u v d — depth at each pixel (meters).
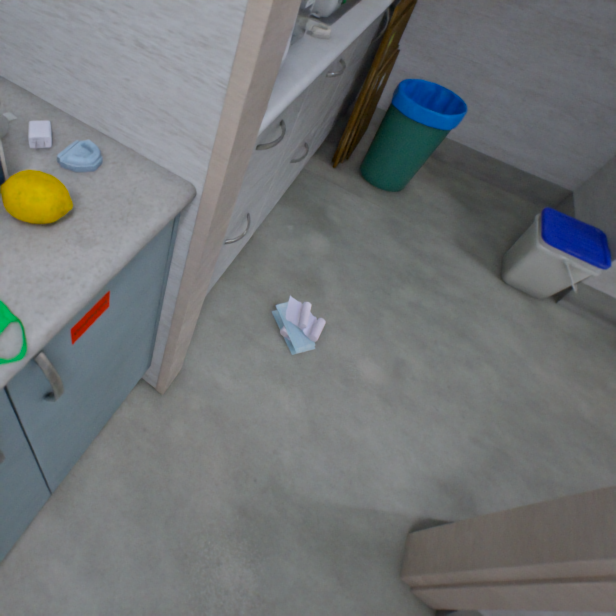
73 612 0.962
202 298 1.047
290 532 1.123
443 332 1.642
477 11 2.029
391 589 1.077
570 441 1.419
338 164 2.303
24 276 0.539
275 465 1.228
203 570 1.043
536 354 1.638
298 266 1.762
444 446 1.341
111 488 1.129
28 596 0.968
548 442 1.405
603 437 1.449
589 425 1.470
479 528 0.925
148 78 0.635
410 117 1.889
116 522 1.081
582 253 1.641
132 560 1.036
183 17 0.545
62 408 0.744
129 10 0.586
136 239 0.611
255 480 1.194
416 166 2.069
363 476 1.244
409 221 2.066
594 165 2.115
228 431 1.273
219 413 1.306
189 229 0.784
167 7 0.550
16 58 0.787
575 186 2.207
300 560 1.086
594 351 1.692
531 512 0.823
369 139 2.528
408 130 1.937
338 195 2.121
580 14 1.849
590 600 0.714
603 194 1.960
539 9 1.908
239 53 0.525
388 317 1.652
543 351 1.653
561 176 2.215
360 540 1.135
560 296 1.834
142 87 0.652
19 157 0.689
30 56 0.761
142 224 0.630
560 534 0.745
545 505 0.802
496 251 2.012
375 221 2.028
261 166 1.157
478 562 0.880
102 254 0.581
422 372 1.508
